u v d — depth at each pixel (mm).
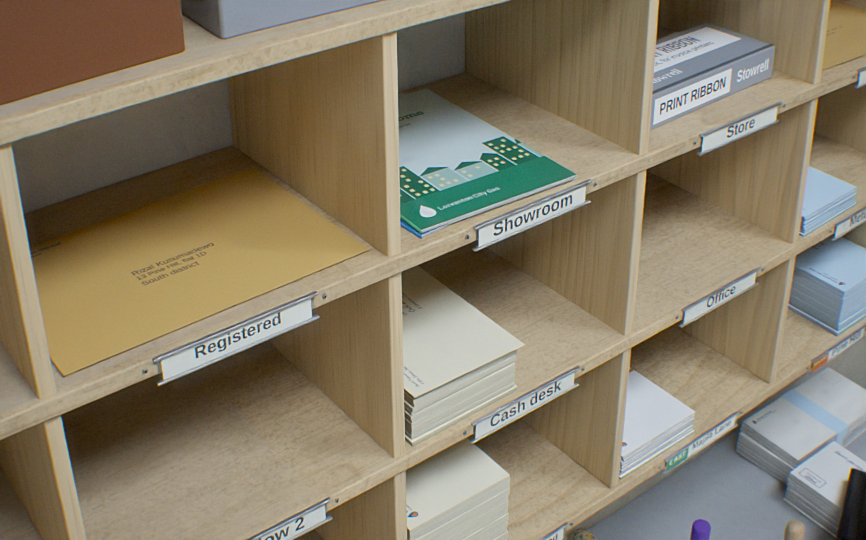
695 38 1039
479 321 907
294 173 838
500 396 892
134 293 718
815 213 1118
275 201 826
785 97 997
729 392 1167
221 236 781
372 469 823
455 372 848
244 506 789
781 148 1079
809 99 1021
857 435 1636
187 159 895
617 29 872
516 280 1048
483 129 923
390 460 831
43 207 828
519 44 975
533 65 968
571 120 947
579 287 1000
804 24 1015
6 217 572
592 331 974
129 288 723
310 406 888
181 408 886
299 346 917
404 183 840
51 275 738
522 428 1123
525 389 904
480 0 723
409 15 691
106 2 585
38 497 720
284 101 820
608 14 875
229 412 882
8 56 560
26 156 807
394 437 825
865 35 1145
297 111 808
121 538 760
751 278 1063
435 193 825
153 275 737
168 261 752
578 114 938
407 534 890
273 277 733
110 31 593
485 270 1064
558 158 887
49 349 663
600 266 968
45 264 751
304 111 799
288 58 646
